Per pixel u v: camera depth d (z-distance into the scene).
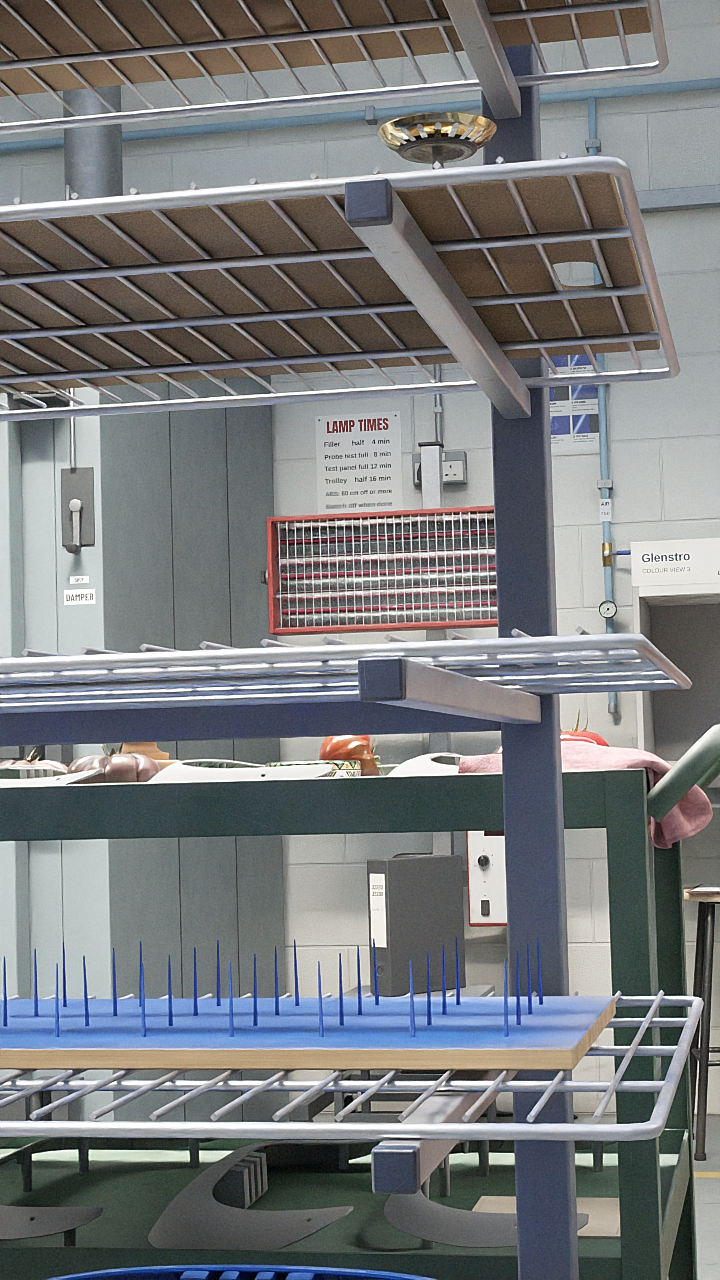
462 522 4.958
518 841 1.511
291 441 5.832
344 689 1.395
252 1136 0.979
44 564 4.265
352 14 1.409
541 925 1.505
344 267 1.191
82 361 1.436
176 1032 1.206
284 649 0.989
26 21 1.406
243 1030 1.206
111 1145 2.171
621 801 1.608
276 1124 0.977
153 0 1.374
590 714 5.627
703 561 4.995
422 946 4.930
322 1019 1.167
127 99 5.982
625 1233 1.589
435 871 4.975
